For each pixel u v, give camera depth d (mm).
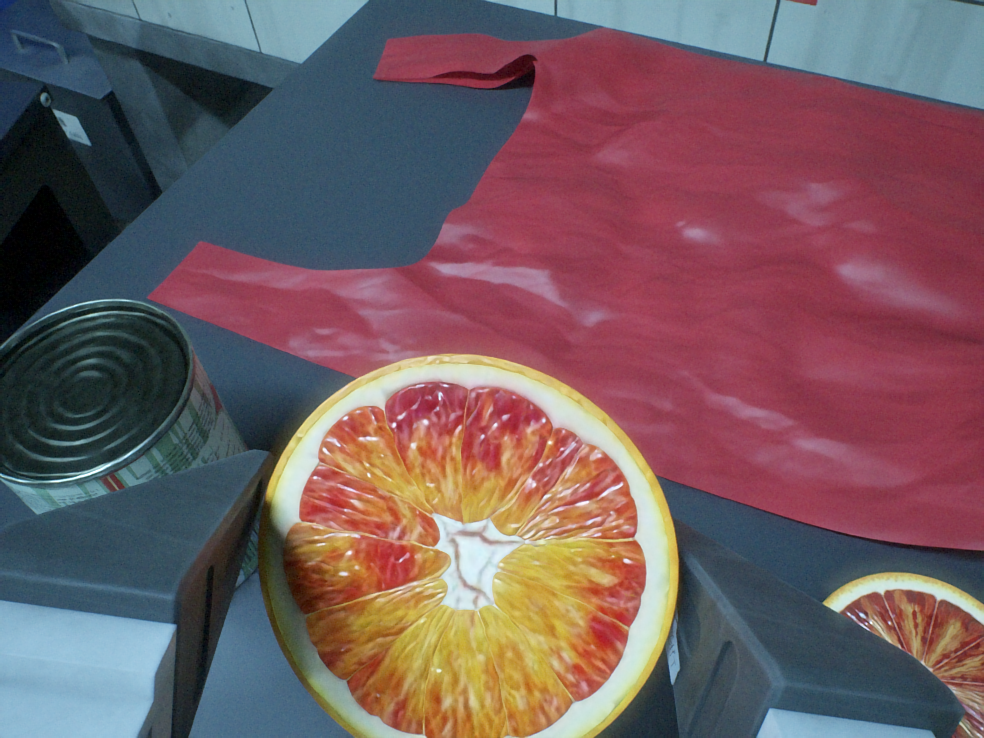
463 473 143
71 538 109
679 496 360
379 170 504
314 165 511
